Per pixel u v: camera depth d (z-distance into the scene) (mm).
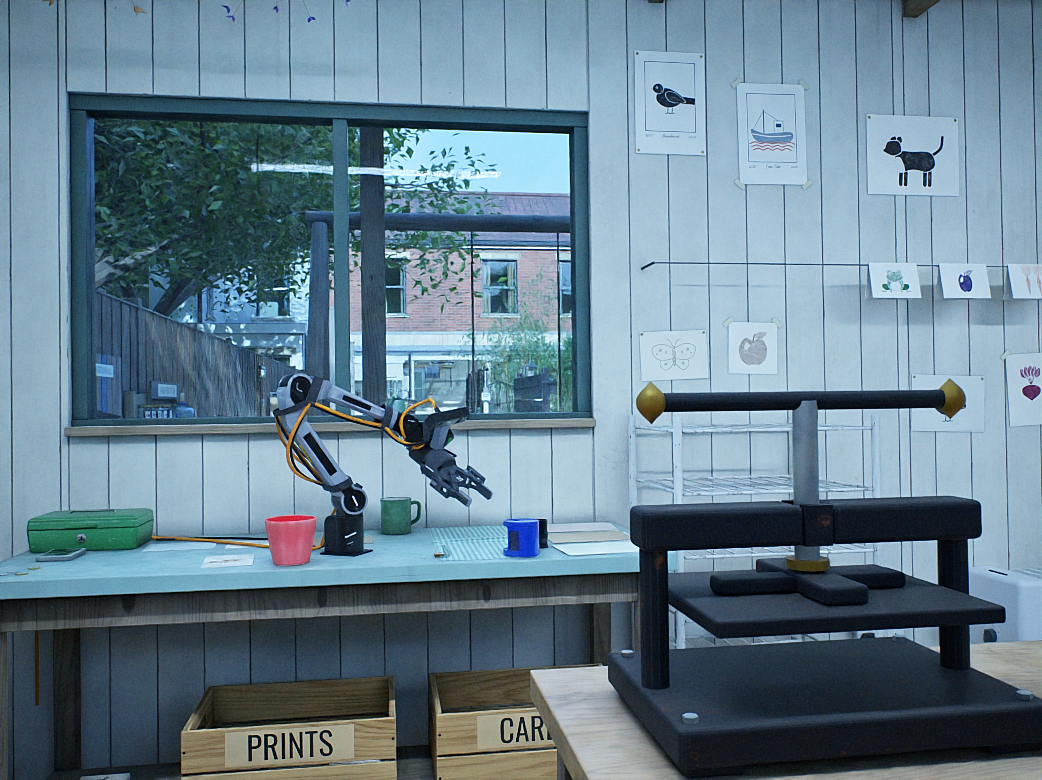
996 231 2780
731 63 2656
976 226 2770
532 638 2540
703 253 2634
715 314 2637
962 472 2751
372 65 2495
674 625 2606
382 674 2475
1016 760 901
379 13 2500
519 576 1952
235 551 2125
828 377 2688
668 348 2610
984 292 2628
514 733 2066
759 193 2663
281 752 1986
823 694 957
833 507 1003
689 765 855
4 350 2339
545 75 2569
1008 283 2676
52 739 2343
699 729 861
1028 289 2652
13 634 2334
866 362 2708
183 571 1877
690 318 2625
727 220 2647
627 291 2597
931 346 2741
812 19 2697
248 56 2444
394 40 2505
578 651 2560
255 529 2429
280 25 2458
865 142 2718
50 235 2360
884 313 2719
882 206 2723
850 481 2694
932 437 2737
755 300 2657
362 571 1901
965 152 2771
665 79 2621
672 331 2613
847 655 1100
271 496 2436
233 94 2436
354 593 1941
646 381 2602
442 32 2526
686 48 2635
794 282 2676
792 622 889
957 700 932
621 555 2002
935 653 1103
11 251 2346
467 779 2048
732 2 2659
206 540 2267
